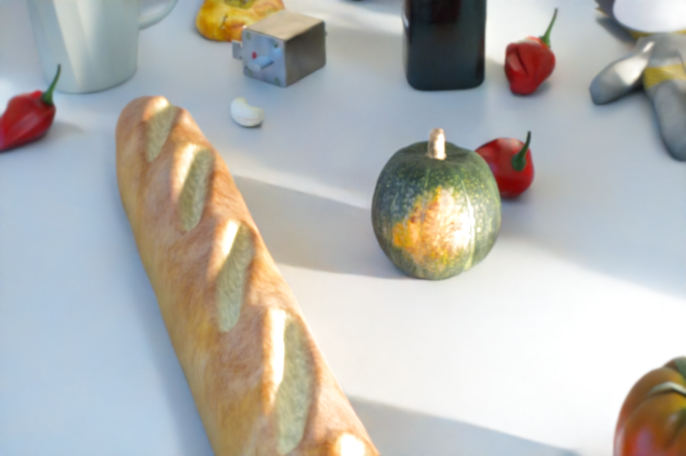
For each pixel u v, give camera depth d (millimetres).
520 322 576
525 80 810
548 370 541
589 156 732
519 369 543
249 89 837
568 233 650
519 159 668
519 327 572
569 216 666
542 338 563
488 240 599
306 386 449
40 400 529
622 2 504
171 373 546
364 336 569
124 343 568
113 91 842
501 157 676
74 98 834
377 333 571
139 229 605
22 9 1013
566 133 762
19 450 498
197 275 524
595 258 626
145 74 868
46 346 567
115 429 511
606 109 794
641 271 613
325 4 992
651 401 423
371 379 539
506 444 497
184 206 580
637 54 836
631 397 439
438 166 595
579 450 491
